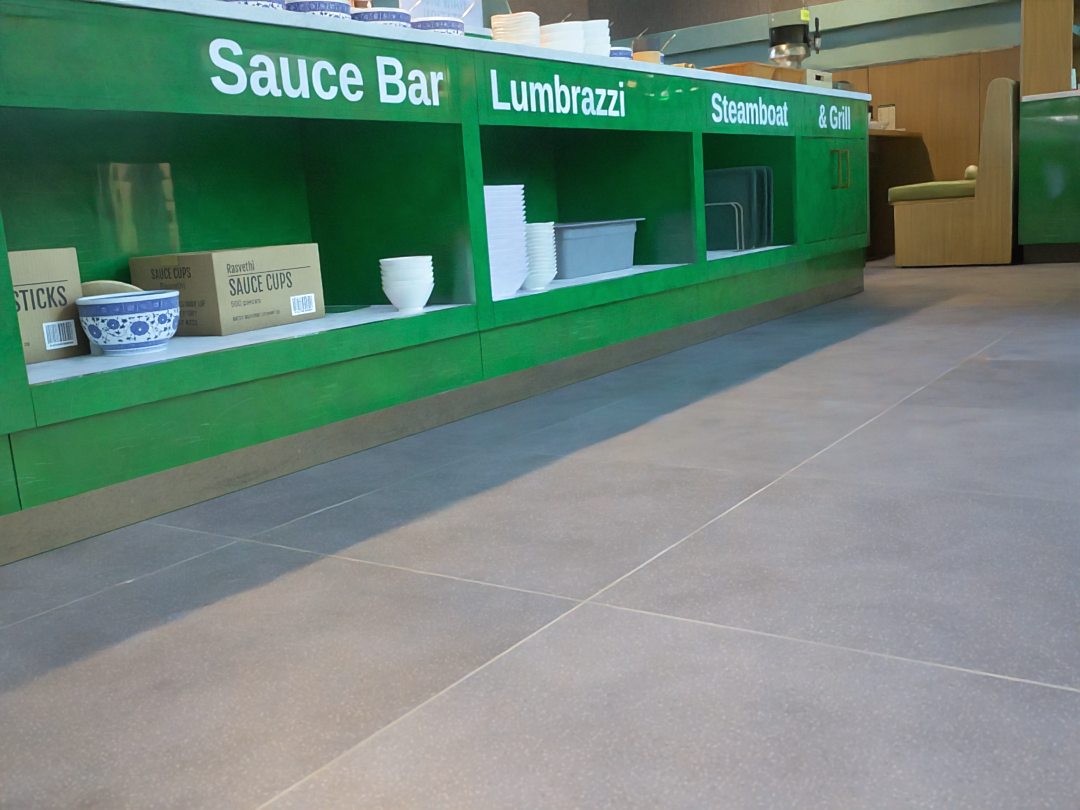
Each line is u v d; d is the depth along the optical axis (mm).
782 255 3761
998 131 5216
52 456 1570
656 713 940
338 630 1185
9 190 1987
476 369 2391
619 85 2796
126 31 1611
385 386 2149
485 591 1274
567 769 857
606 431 2122
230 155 2398
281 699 1022
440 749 904
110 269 2167
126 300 1776
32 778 905
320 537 1543
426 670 1064
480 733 927
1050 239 5236
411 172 2388
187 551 1522
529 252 2604
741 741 881
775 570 1274
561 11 7881
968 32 6357
